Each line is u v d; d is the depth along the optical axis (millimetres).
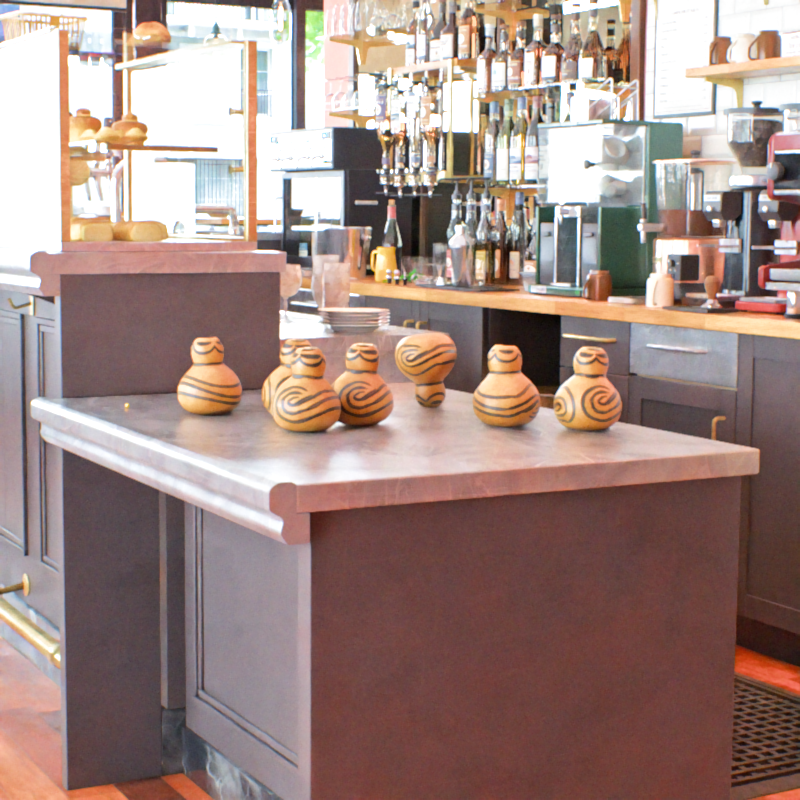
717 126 5352
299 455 2486
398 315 6038
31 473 4258
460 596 2386
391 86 6808
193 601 3351
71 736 3340
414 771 2379
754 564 4359
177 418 2921
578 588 2484
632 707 2555
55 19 3766
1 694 4013
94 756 3367
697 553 2585
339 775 2322
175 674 3434
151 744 3424
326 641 2290
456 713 2403
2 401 4478
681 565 2572
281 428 2797
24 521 4305
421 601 2356
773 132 4721
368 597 2315
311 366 2729
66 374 3224
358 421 2815
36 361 4128
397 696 2353
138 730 3407
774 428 4266
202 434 2712
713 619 2614
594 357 2782
